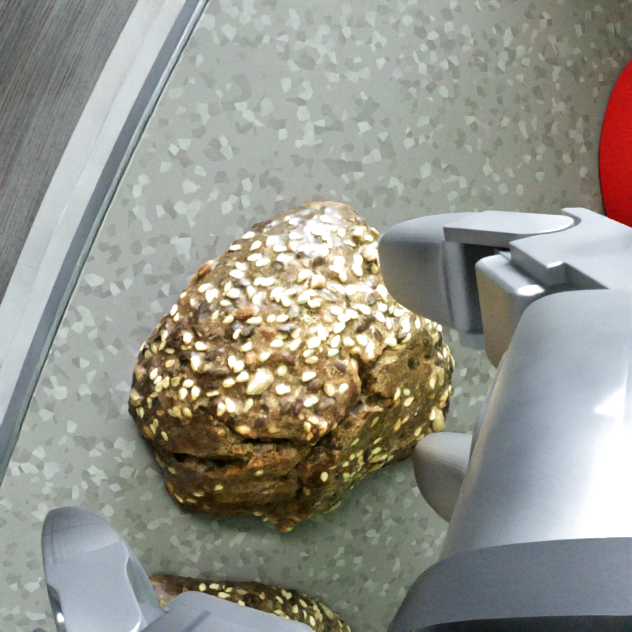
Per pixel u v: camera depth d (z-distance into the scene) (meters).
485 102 0.281
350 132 0.262
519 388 0.076
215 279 0.237
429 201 0.281
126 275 0.243
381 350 0.241
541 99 0.290
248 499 0.250
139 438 0.257
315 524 0.293
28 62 1.000
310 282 0.232
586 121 0.302
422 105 0.271
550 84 0.291
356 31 0.254
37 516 0.247
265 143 0.251
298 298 0.229
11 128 1.013
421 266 0.159
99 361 0.245
